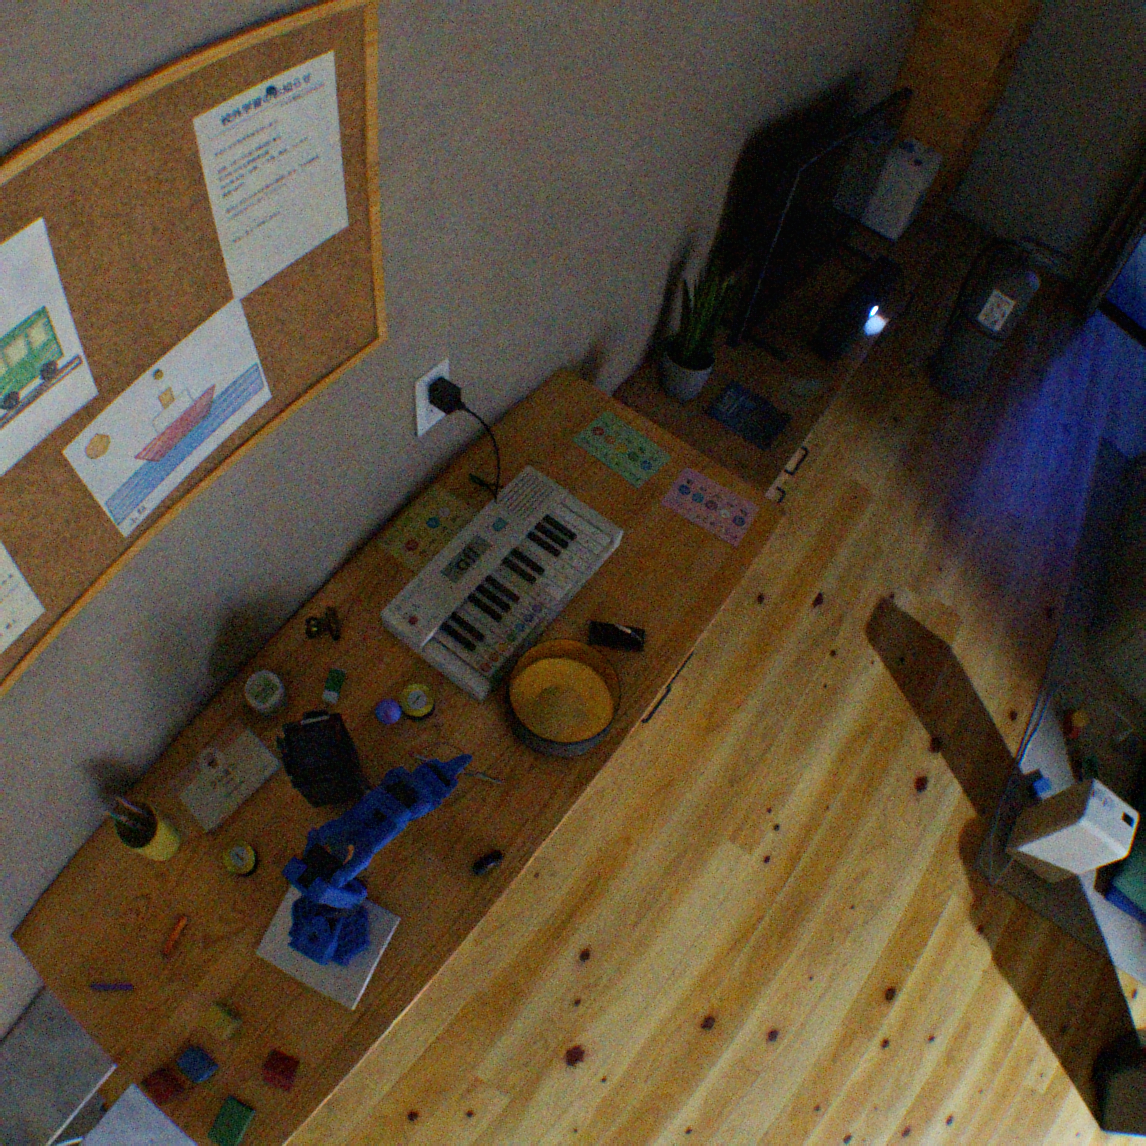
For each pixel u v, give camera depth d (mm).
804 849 1753
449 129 748
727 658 1988
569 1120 1367
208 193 526
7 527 528
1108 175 2712
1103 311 3302
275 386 772
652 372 1838
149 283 534
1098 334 3162
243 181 551
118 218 462
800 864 1733
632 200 1240
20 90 313
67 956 796
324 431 926
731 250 1884
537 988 1523
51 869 836
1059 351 2983
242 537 899
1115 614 2081
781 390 1870
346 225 704
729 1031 1509
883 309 2128
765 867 1722
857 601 2128
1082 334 3118
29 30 283
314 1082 788
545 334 1300
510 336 1198
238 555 913
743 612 2062
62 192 398
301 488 956
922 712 1977
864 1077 1459
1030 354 2912
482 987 1508
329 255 714
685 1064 1461
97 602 711
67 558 621
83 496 602
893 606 2137
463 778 1036
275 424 803
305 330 758
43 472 540
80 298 476
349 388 918
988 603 2192
